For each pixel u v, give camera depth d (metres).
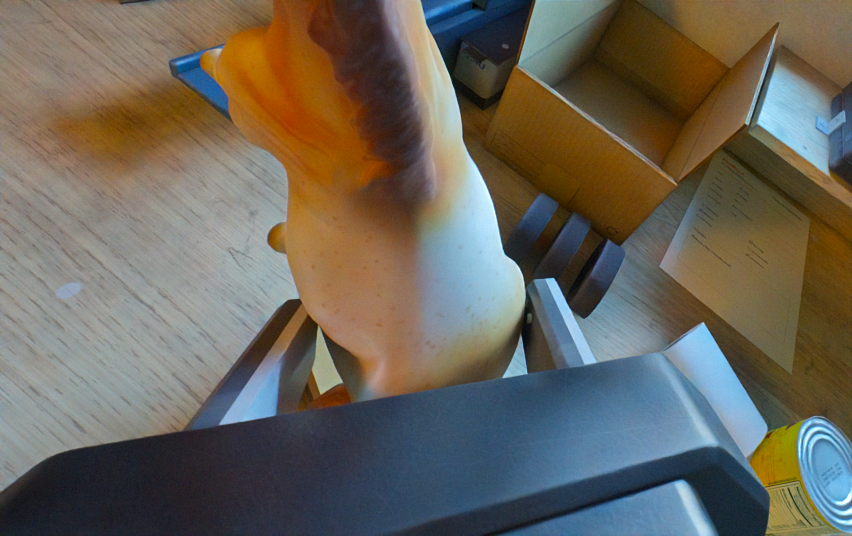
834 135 0.522
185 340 0.310
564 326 0.116
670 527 0.060
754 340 0.539
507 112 0.495
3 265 0.294
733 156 0.791
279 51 0.080
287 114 0.082
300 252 0.098
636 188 0.473
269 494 0.054
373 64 0.064
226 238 0.360
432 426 0.067
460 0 0.510
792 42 0.686
